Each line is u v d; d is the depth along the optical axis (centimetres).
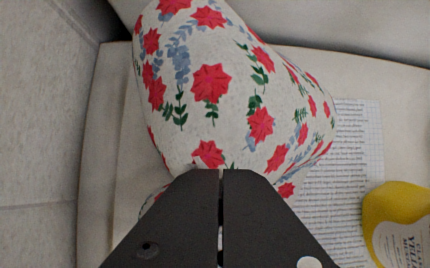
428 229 12.2
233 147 10.6
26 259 15.4
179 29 11.2
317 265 6.2
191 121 10.5
